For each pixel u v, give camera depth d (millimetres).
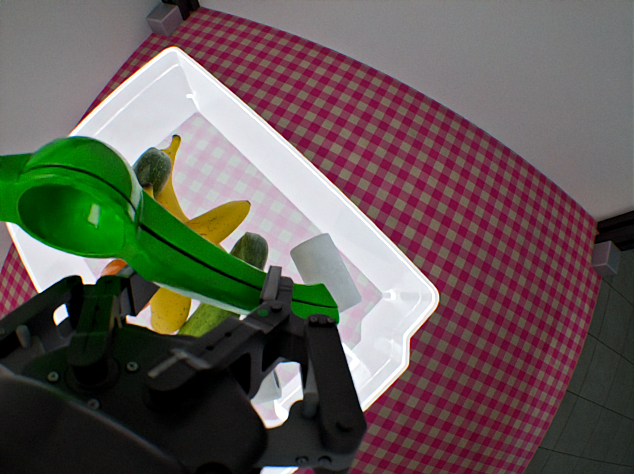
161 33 384
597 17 143
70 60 287
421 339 329
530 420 313
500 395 319
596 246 349
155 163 258
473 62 287
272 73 379
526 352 329
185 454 60
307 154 361
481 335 331
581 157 294
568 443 1010
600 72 186
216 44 387
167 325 270
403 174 361
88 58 313
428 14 261
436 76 339
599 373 1073
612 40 149
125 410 68
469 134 375
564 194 367
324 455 74
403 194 356
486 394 319
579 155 294
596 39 161
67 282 114
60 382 68
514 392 320
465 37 262
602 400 1047
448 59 304
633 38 129
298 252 301
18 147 279
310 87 377
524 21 201
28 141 291
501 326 334
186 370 76
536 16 188
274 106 370
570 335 333
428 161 365
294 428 80
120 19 319
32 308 92
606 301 1137
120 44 350
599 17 141
